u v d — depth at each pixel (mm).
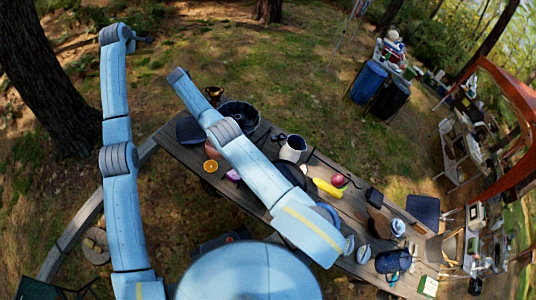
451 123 2756
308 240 366
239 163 533
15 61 401
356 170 2061
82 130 1438
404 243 877
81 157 1485
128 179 385
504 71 1214
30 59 542
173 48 2783
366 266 788
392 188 2024
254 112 1086
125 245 314
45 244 929
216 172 933
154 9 3450
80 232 1139
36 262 768
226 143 572
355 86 2484
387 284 738
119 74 376
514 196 1396
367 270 777
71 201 1267
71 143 1338
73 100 1209
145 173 1618
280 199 467
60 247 946
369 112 2710
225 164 965
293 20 4404
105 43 338
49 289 430
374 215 853
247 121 1123
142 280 295
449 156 2179
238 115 1028
